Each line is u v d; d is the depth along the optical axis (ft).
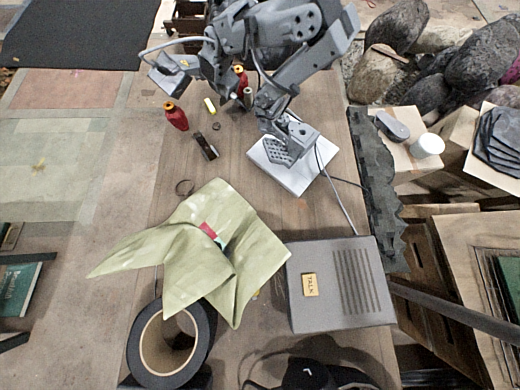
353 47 5.736
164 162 1.213
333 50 0.490
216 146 1.258
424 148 2.504
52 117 4.630
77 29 5.696
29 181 4.062
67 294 3.355
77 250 3.605
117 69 5.167
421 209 2.784
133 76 5.117
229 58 0.826
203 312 0.805
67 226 3.754
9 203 3.894
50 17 5.867
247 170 1.201
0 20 5.819
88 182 4.072
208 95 1.404
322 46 0.496
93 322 3.220
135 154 4.317
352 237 0.901
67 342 3.121
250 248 0.863
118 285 3.414
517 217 2.216
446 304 1.237
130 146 4.385
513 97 3.193
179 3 4.361
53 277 3.444
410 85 5.219
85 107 4.745
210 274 0.782
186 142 1.265
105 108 4.743
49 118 4.619
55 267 3.499
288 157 1.105
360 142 1.576
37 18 5.842
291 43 0.522
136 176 4.134
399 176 2.914
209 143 1.265
